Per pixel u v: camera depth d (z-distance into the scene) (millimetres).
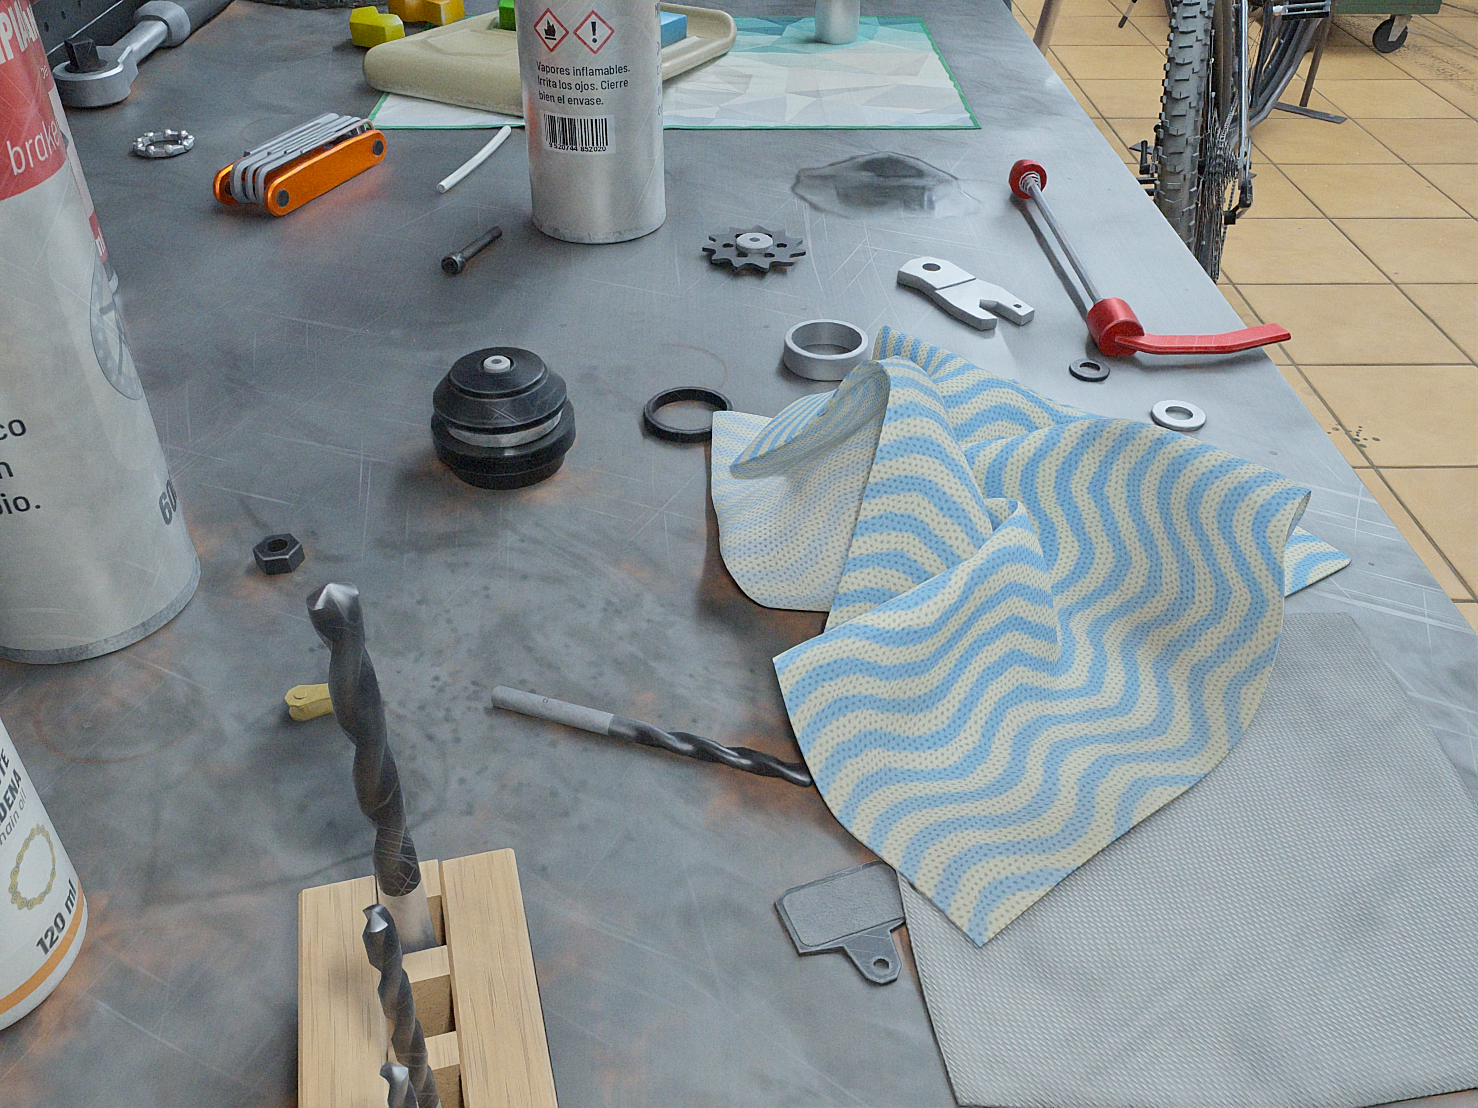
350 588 195
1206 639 362
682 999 276
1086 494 383
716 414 456
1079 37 3999
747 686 354
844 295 551
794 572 366
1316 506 427
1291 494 342
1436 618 380
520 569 396
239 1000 275
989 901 292
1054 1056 264
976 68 815
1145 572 379
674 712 346
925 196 641
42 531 333
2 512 327
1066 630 366
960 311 531
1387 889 299
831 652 314
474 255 575
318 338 516
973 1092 258
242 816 316
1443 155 3183
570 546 405
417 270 568
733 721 343
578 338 518
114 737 337
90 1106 255
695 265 575
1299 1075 261
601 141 562
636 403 477
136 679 355
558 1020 271
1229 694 349
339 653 197
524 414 415
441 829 313
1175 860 306
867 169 670
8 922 256
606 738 338
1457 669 362
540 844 309
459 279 561
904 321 532
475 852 307
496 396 413
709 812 318
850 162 679
